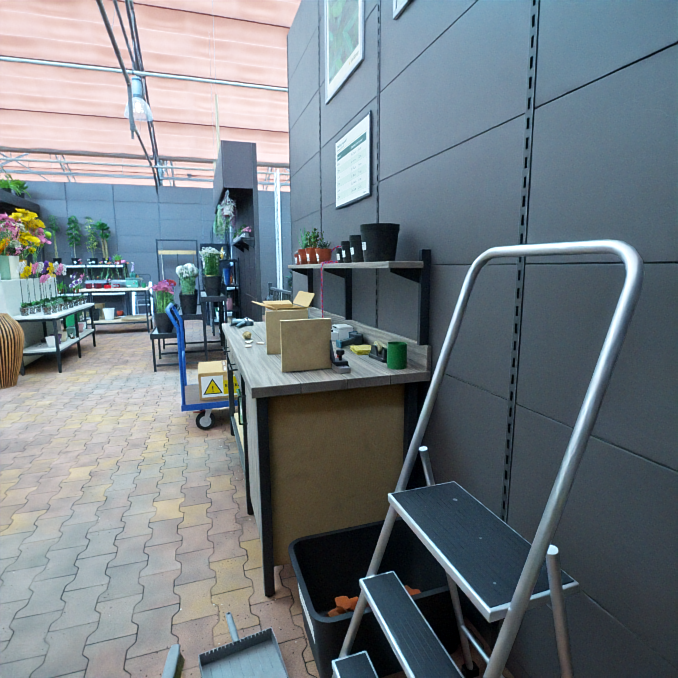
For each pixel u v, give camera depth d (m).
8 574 1.746
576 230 0.992
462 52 1.356
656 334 0.829
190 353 6.376
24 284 5.469
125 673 1.315
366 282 2.253
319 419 1.620
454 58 1.399
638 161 0.841
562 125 1.009
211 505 2.276
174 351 6.538
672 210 0.786
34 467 2.711
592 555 0.999
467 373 1.440
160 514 2.191
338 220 2.632
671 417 0.810
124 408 3.871
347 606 1.443
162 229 10.389
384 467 1.747
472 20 1.298
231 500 2.325
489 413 1.342
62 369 5.396
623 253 0.689
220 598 1.627
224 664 1.346
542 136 1.070
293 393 1.497
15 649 1.394
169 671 1.259
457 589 1.301
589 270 0.966
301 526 1.669
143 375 5.072
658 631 0.853
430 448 1.711
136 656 1.375
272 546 1.599
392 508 1.107
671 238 0.791
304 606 1.373
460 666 1.337
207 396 3.332
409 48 1.676
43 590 1.660
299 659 1.367
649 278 0.836
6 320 4.467
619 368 0.909
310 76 3.029
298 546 1.502
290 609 1.573
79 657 1.369
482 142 1.292
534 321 1.137
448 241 1.501
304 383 1.504
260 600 1.617
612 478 0.939
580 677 1.048
